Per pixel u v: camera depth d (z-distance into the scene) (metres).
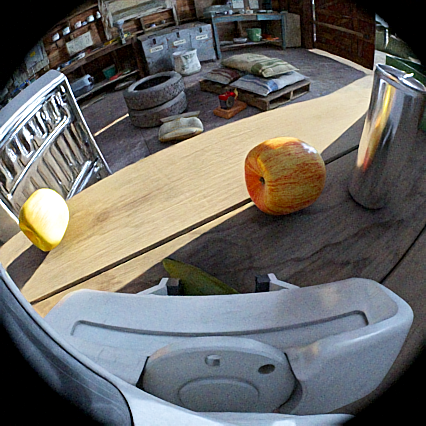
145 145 1.760
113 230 0.253
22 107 0.595
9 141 0.565
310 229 0.221
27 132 0.676
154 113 1.814
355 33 2.355
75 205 0.292
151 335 0.088
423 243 0.180
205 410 0.063
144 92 1.671
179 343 0.066
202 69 2.922
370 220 0.214
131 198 0.282
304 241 0.214
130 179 0.306
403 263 0.174
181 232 0.242
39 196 0.211
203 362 0.062
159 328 0.091
